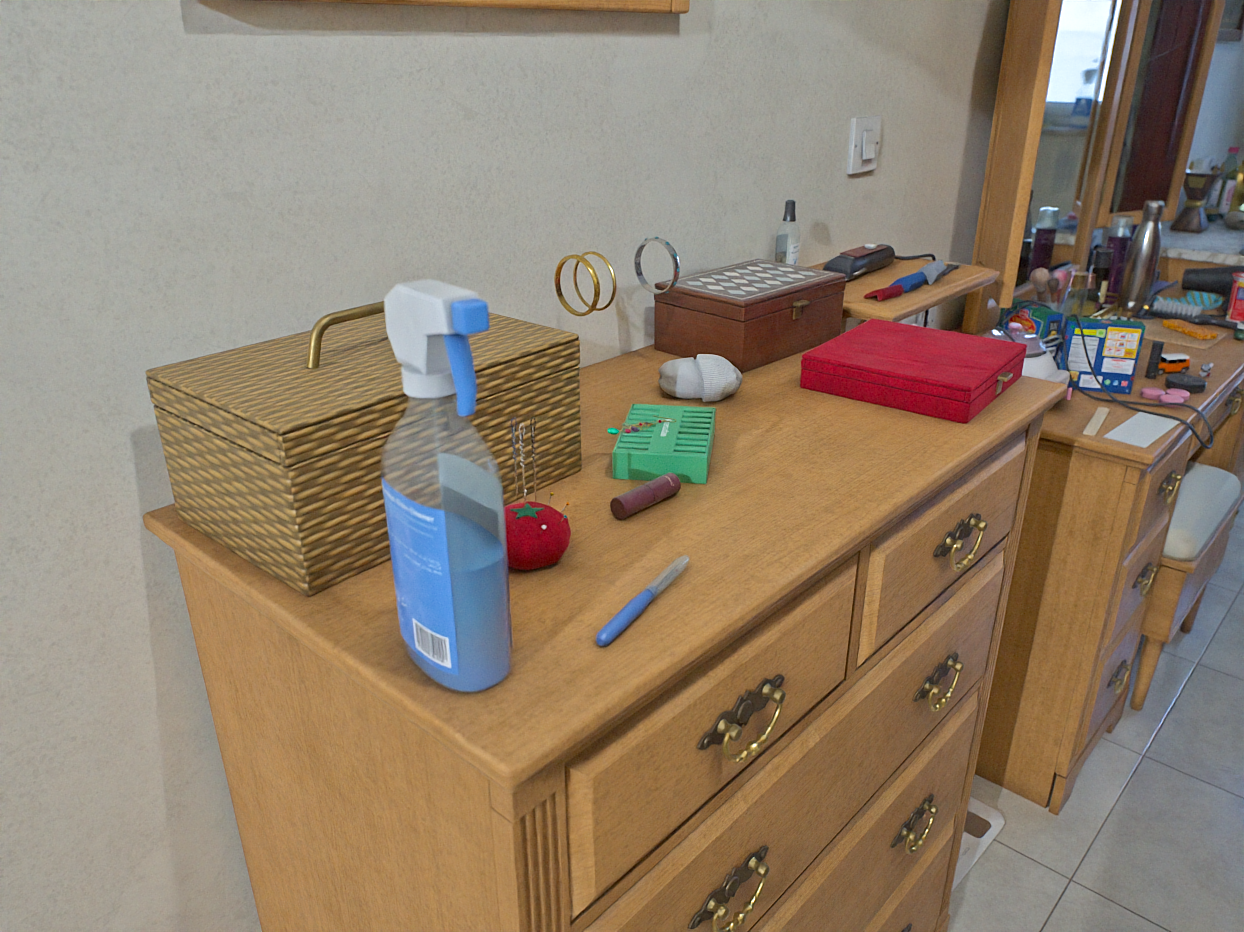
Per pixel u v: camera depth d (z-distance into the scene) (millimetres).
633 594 697
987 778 1892
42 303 724
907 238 1773
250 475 689
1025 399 1077
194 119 769
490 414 786
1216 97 3178
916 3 1562
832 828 975
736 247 1375
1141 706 2082
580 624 661
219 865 993
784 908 953
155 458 823
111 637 838
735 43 1248
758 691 753
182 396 722
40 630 790
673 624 661
